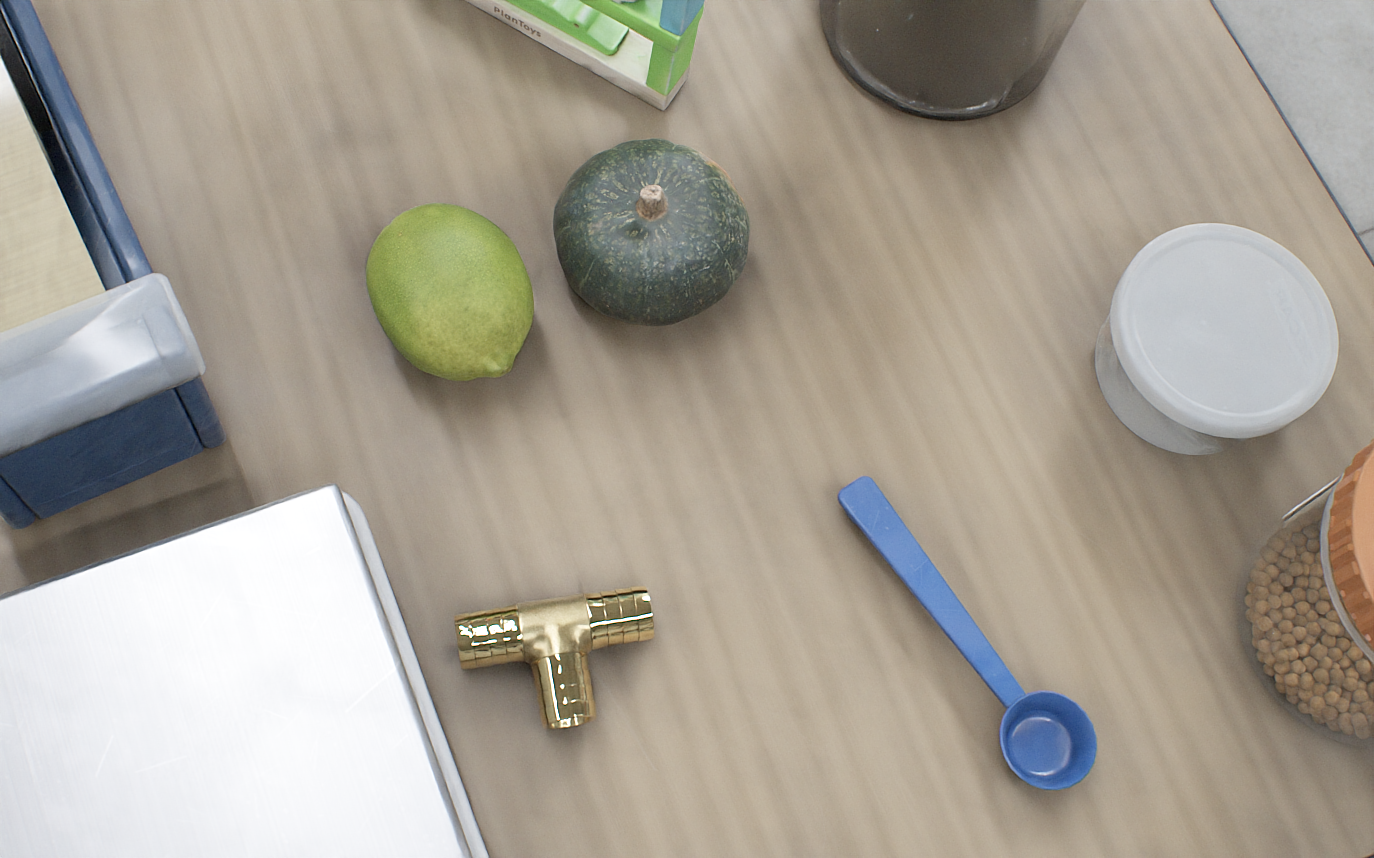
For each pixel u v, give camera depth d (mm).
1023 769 587
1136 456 639
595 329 636
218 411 610
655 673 590
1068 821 585
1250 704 607
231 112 654
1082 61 702
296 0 676
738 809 576
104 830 504
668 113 673
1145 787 592
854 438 630
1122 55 705
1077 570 620
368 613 535
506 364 593
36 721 513
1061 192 678
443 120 662
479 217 599
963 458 631
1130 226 675
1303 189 690
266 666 526
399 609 590
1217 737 602
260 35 668
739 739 585
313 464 606
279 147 651
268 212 640
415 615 589
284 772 515
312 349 622
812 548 613
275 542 541
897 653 601
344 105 660
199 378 547
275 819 510
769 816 576
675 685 589
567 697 564
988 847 579
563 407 623
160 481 598
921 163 676
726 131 673
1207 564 625
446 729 576
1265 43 1821
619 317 615
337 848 508
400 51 672
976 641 592
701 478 618
